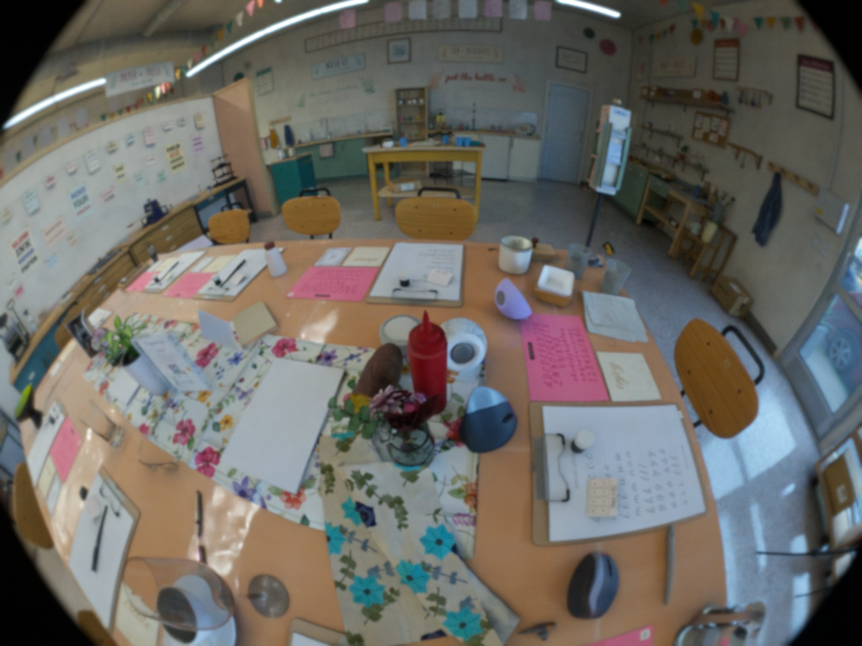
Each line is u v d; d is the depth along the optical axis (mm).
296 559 254
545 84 3764
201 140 2401
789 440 751
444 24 3179
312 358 540
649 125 2934
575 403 455
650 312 1821
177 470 312
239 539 256
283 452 375
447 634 190
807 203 767
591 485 331
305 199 1289
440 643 180
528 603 218
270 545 262
